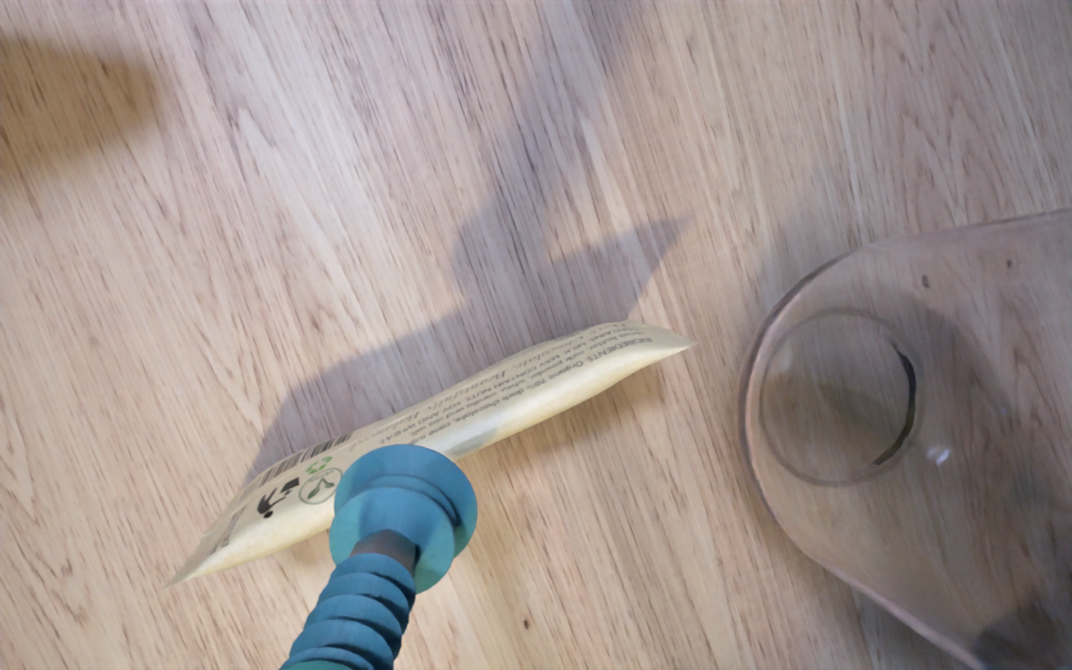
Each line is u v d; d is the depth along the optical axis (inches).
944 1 9.68
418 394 8.57
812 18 9.30
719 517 9.49
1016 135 10.05
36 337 7.70
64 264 7.71
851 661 10.05
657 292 9.11
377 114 8.27
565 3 8.63
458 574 8.82
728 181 9.21
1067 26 10.11
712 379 9.34
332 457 6.86
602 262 8.94
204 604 8.23
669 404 9.24
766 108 9.25
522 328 8.78
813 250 9.52
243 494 7.55
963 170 9.91
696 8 8.97
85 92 7.64
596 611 9.22
